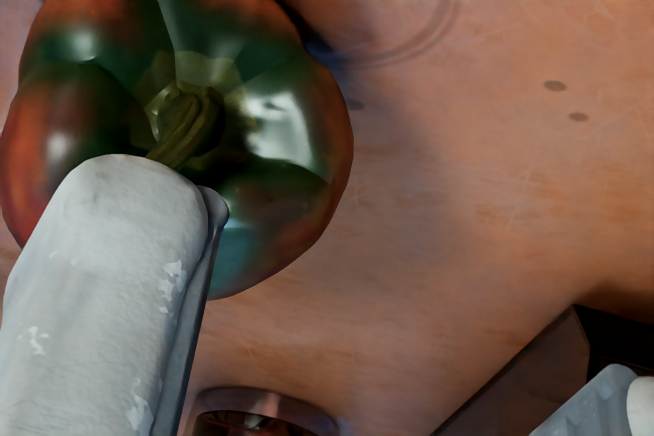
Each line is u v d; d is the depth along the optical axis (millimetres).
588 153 329
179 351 91
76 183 96
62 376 85
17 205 264
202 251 98
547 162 337
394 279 425
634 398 112
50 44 264
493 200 362
